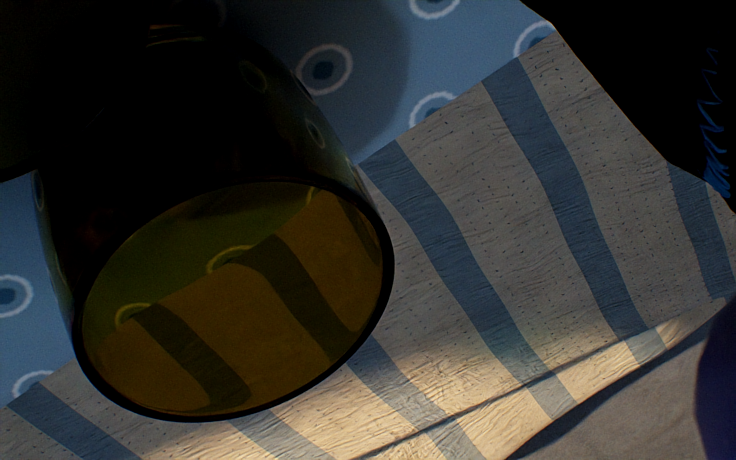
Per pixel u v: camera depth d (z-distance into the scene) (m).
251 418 0.949
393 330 0.946
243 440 0.964
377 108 0.341
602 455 1.434
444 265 0.919
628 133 0.902
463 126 0.829
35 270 0.330
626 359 1.162
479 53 0.343
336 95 0.332
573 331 1.048
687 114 0.139
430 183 0.853
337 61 0.324
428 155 0.833
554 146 0.879
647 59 0.145
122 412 0.884
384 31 0.324
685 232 1.018
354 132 0.344
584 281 1.005
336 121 0.338
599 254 0.989
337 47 0.321
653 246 1.012
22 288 0.332
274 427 0.969
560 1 0.176
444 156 0.840
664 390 1.393
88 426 0.879
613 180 0.932
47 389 0.836
